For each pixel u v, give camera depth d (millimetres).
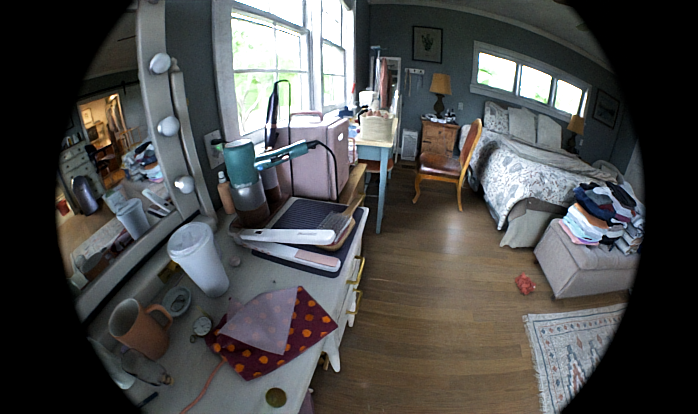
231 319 273
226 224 540
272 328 290
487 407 512
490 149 1765
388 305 1113
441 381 689
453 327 942
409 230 1706
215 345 226
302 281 391
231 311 298
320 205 627
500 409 480
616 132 1631
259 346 257
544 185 1080
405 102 2926
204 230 294
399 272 1328
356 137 1370
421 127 2991
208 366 213
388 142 1276
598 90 1505
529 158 1368
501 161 1491
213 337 255
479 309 1013
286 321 307
